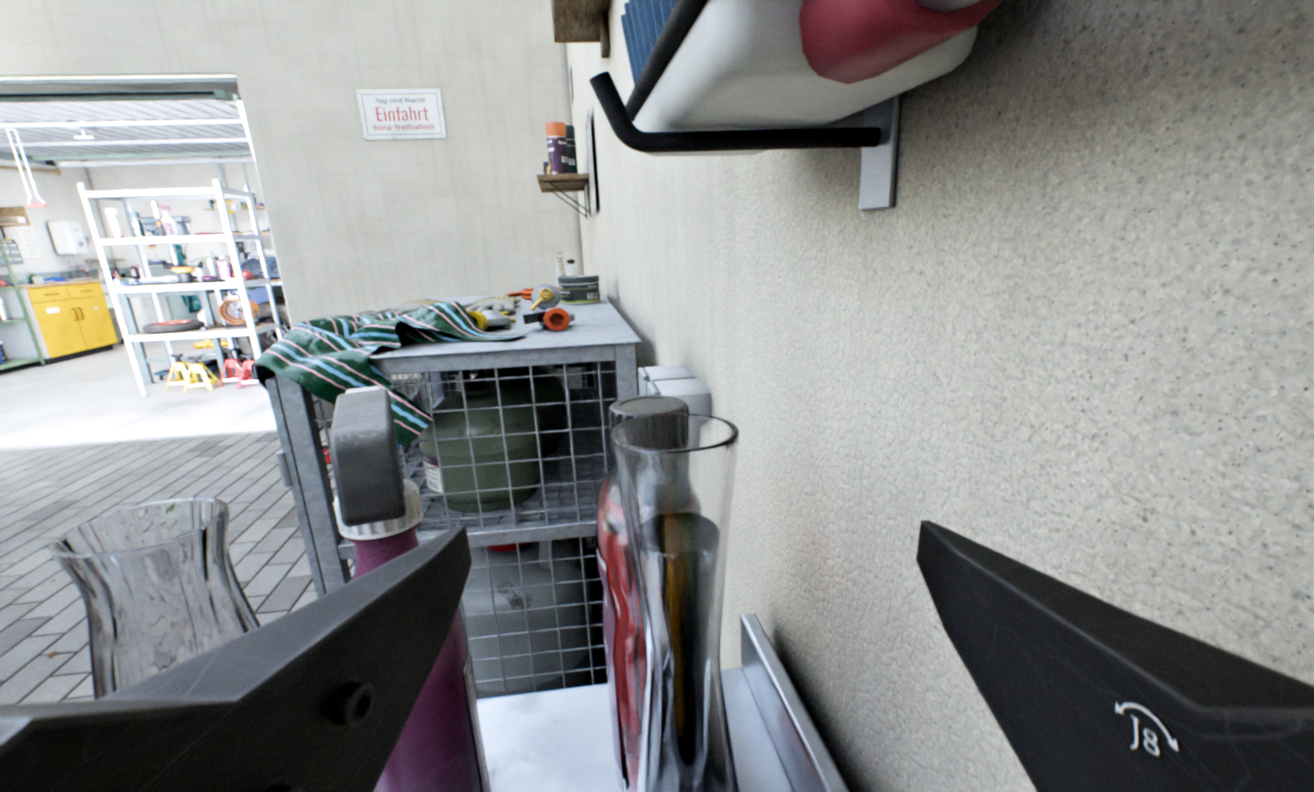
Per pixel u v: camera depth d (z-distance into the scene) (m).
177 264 5.040
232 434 3.614
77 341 6.636
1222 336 0.122
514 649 1.085
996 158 0.180
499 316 1.056
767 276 0.389
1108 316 0.147
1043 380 0.169
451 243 3.464
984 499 0.198
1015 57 0.169
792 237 0.342
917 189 0.220
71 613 1.847
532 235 3.508
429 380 1.804
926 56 0.154
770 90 0.172
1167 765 0.066
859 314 0.272
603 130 1.474
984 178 0.185
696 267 0.591
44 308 6.252
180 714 0.062
